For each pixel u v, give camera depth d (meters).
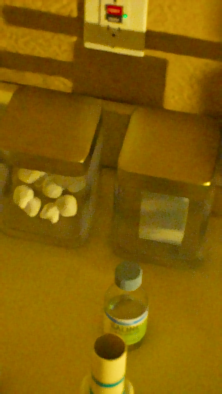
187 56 1.210
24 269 1.231
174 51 1.209
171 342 1.168
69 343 1.163
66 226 1.277
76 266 1.236
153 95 1.265
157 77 1.243
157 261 1.244
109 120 1.283
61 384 1.127
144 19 1.177
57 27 1.221
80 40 1.227
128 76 1.252
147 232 1.246
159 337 1.172
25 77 1.289
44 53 1.254
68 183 1.216
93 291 1.212
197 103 1.259
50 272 1.229
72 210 1.231
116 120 1.281
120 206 1.301
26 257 1.243
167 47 1.207
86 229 1.274
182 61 1.217
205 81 1.231
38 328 1.175
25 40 1.246
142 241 1.264
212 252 1.256
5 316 1.185
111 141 1.309
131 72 1.246
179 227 1.227
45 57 1.258
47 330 1.174
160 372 1.141
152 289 1.216
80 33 1.220
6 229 1.271
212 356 1.157
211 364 1.150
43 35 1.234
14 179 1.326
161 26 1.187
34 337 1.167
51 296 1.205
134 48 1.210
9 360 1.146
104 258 1.245
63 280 1.221
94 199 1.307
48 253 1.248
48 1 1.196
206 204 1.307
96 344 0.929
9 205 1.297
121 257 1.247
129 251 1.253
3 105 1.304
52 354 1.153
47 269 1.231
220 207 1.304
